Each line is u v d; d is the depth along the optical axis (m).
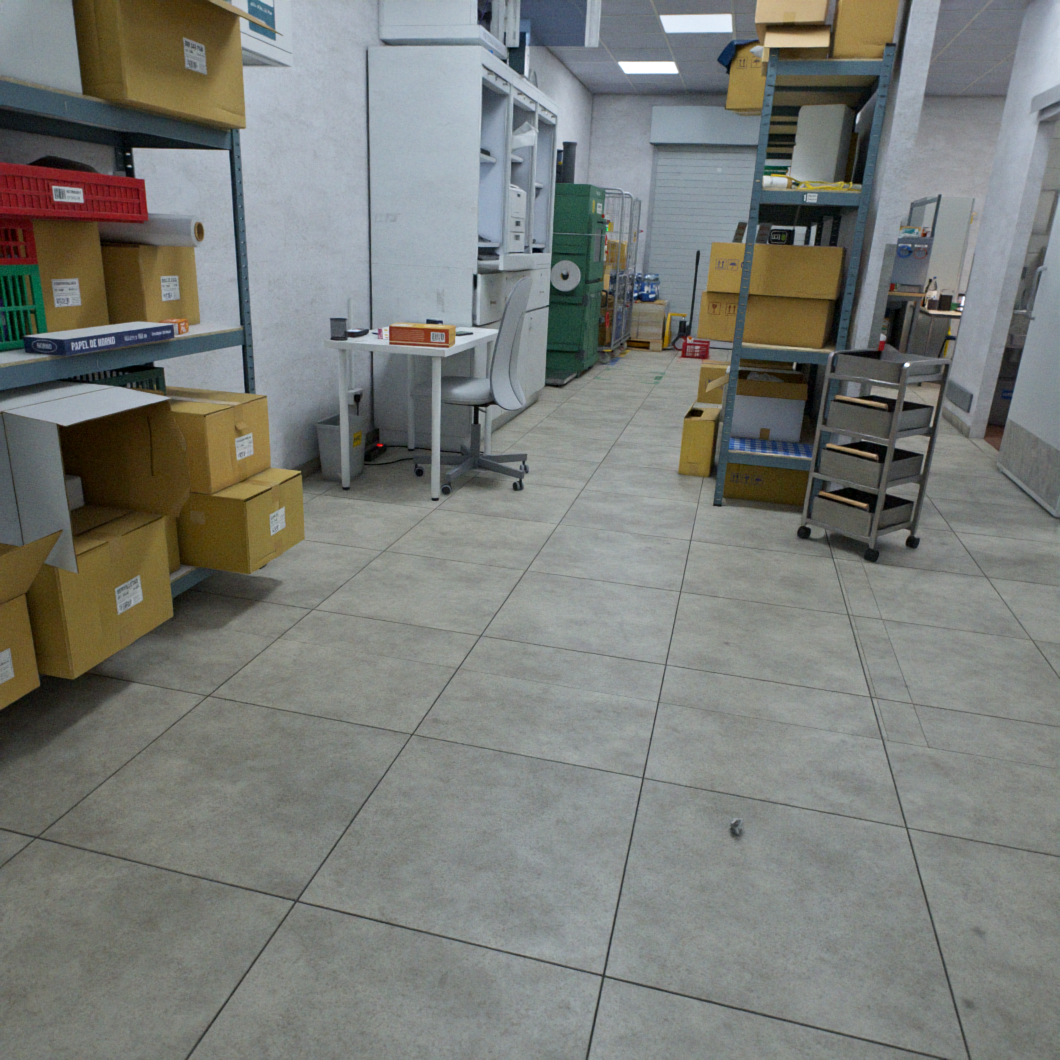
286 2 3.232
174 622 2.701
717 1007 1.419
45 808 1.823
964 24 6.551
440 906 1.606
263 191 3.671
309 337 4.222
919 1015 1.422
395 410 5.009
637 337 10.292
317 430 4.225
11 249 2.083
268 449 2.957
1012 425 5.017
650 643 2.708
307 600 2.906
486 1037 1.347
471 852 1.751
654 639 2.736
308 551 3.349
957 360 6.641
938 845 1.836
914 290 8.127
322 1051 1.312
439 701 2.314
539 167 6.167
